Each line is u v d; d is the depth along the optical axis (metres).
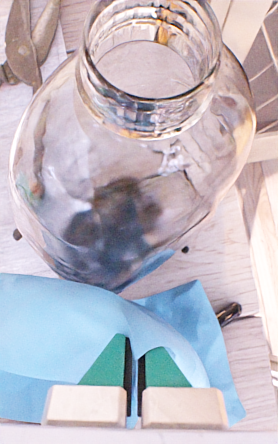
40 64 0.341
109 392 0.082
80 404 0.080
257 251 1.207
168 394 0.081
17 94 0.351
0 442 0.063
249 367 0.354
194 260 0.353
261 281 1.210
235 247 0.350
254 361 0.353
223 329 0.354
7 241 0.357
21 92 0.351
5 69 0.341
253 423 0.356
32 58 0.333
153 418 0.076
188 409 0.077
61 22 0.350
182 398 0.080
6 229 0.357
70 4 0.348
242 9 0.486
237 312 0.339
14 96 0.351
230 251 0.351
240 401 0.356
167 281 0.355
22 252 0.357
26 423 0.367
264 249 1.205
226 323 0.340
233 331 0.353
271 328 1.214
